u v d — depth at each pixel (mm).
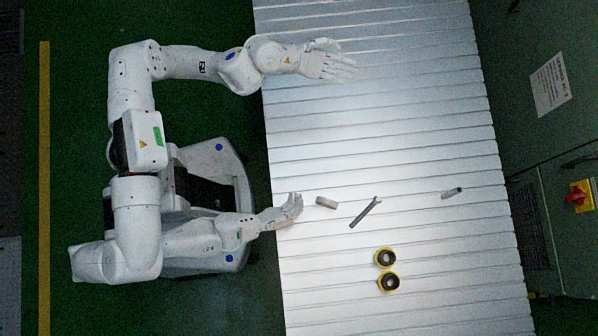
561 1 1417
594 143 1333
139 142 952
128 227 990
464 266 1516
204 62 1251
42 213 2279
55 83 2413
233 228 1324
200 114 2389
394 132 1603
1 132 2503
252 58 1167
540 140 1610
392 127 1607
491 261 1520
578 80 1375
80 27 2477
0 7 2495
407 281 1505
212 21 2493
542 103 1574
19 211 2281
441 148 1594
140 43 1116
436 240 1544
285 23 1680
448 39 1675
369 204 1536
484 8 1926
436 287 1502
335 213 1546
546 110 1555
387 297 1506
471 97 1637
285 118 1621
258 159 2345
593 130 1332
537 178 1654
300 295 1492
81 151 2343
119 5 2505
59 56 2443
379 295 1495
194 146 1967
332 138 1597
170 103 2399
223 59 1167
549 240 1618
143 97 1062
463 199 1560
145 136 966
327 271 1520
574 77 1392
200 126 2376
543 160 1604
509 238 1536
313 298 1491
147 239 999
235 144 2360
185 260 1872
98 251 1044
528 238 1849
